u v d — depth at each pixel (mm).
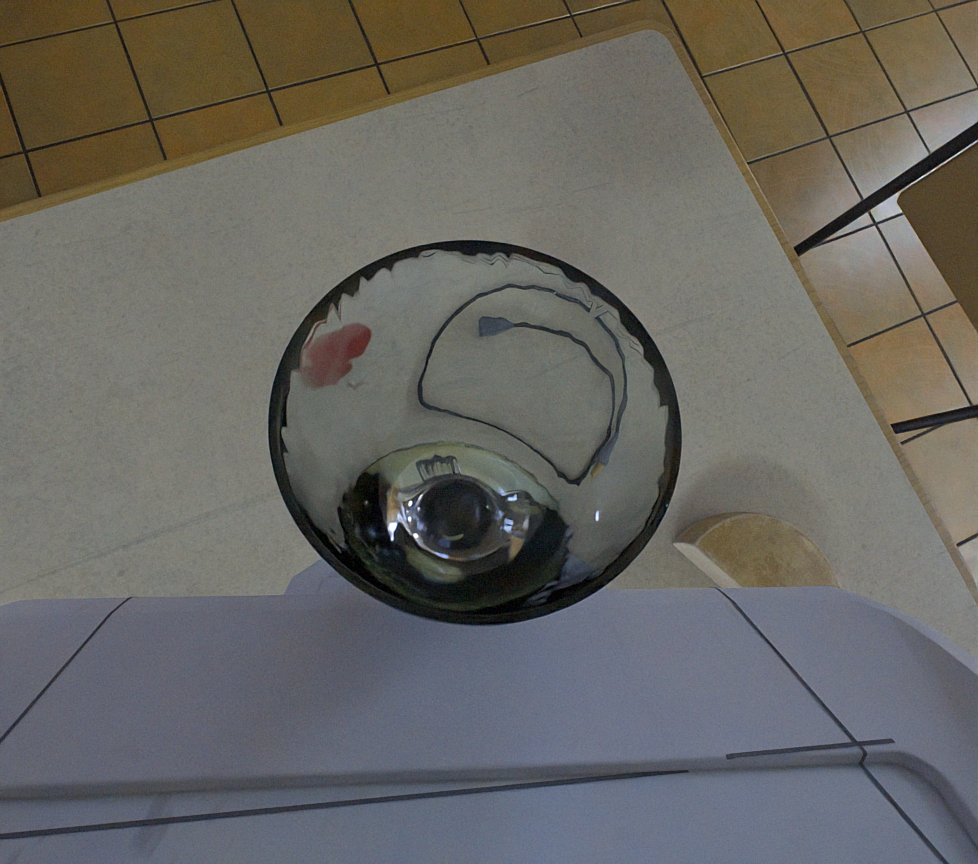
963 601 368
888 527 370
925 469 1226
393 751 65
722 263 390
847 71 1397
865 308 1280
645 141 400
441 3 1281
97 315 330
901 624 88
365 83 1220
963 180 544
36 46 1139
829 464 373
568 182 386
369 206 364
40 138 1106
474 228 371
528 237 375
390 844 57
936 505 1213
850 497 371
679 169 400
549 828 59
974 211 546
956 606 367
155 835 57
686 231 391
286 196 358
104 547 308
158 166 352
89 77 1142
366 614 89
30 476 310
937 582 368
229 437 327
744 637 86
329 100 1202
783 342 385
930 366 1275
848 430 380
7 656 78
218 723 68
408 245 363
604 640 85
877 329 1274
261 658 79
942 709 73
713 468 362
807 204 1311
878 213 1332
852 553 364
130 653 79
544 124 392
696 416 367
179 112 1155
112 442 318
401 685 75
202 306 339
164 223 345
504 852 56
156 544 312
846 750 67
